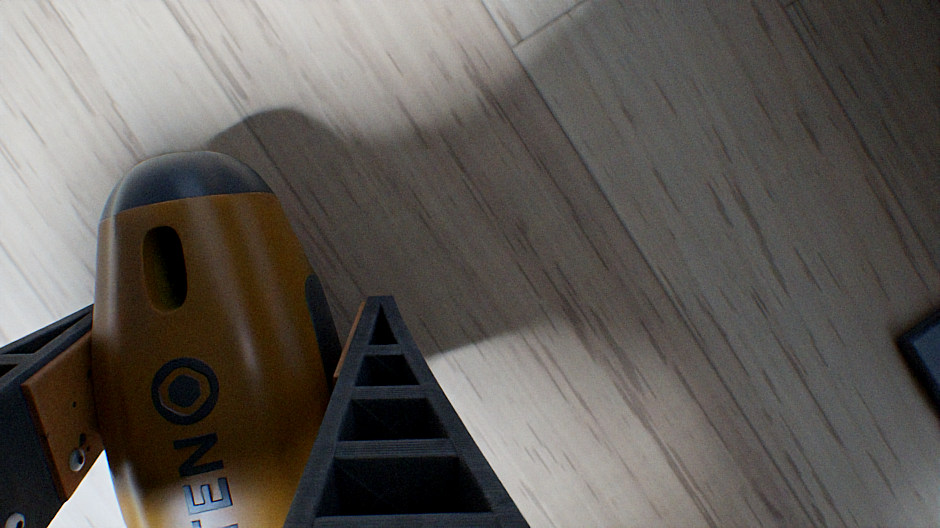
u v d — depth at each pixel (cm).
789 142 11.6
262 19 10.9
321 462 6.1
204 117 10.9
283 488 8.3
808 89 11.6
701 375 11.7
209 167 8.8
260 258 8.7
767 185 11.7
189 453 8.0
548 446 11.6
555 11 11.2
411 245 11.3
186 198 8.4
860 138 11.7
